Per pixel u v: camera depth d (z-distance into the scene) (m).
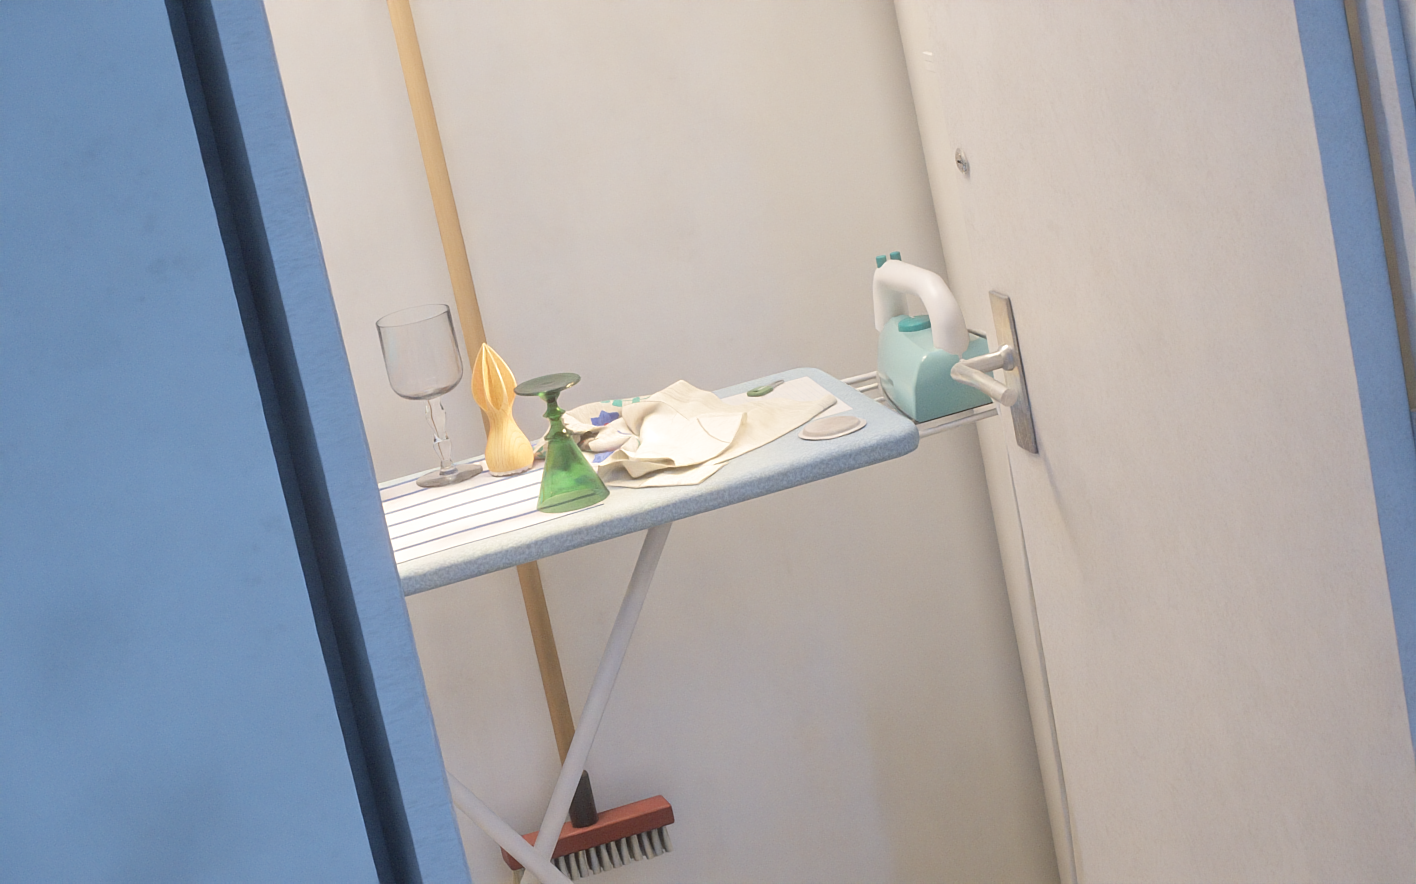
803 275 4.252
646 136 4.174
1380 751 2.799
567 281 4.191
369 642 2.390
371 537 2.374
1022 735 4.444
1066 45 3.027
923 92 4.192
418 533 3.768
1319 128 2.610
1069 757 3.521
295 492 2.498
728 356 4.254
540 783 4.318
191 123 2.289
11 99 2.261
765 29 4.177
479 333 4.116
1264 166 2.713
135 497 2.334
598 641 4.295
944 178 4.205
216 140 2.425
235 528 2.353
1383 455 2.679
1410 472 2.687
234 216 2.440
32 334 2.296
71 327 2.301
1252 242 2.774
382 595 2.385
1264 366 2.817
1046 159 3.145
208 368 2.326
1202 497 3.014
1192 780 3.214
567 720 4.239
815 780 4.396
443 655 4.257
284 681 2.383
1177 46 2.807
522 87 4.130
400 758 2.412
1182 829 3.272
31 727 2.352
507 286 4.177
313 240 2.323
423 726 2.410
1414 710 2.732
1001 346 3.361
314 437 2.354
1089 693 3.416
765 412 3.864
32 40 2.256
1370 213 2.634
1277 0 2.609
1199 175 2.836
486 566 3.674
